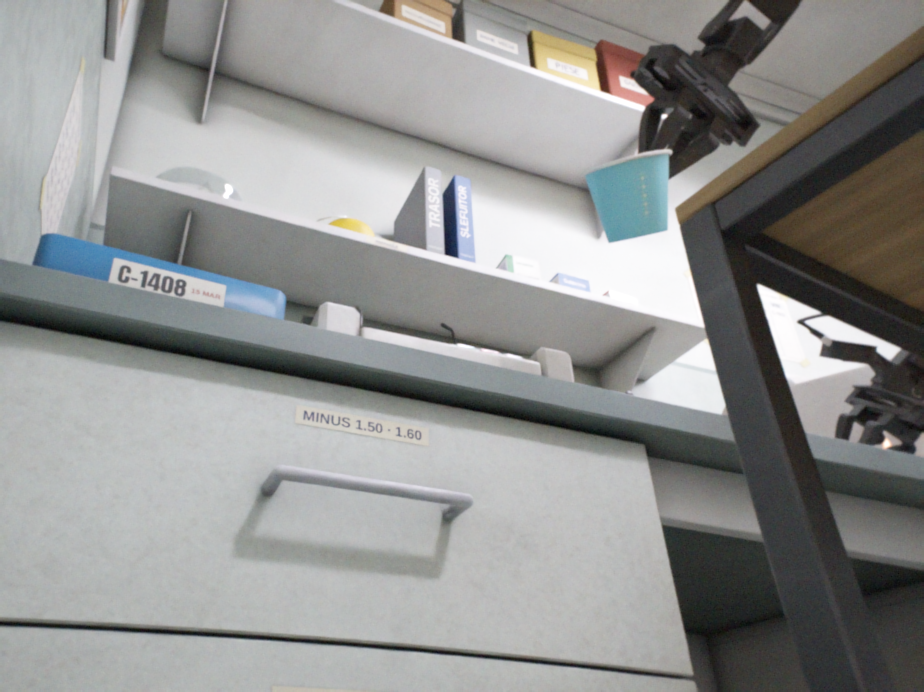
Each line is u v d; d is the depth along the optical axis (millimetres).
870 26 2322
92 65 981
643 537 635
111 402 521
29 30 594
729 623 1279
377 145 1720
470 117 1731
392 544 546
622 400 673
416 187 1478
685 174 2127
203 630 473
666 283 1861
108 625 456
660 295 1830
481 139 1785
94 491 489
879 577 1038
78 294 528
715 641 1336
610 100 1697
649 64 800
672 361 1592
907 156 453
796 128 444
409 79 1645
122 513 488
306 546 522
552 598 574
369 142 1715
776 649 1224
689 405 1678
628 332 1498
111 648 450
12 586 447
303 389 582
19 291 513
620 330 1492
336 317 778
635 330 1492
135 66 1559
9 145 596
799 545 374
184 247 1280
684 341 1526
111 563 472
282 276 1345
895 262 535
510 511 598
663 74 789
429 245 1355
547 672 544
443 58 1602
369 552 537
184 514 502
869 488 783
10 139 596
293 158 1601
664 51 782
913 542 796
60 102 791
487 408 644
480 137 1780
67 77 806
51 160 798
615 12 2258
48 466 486
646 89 913
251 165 1547
